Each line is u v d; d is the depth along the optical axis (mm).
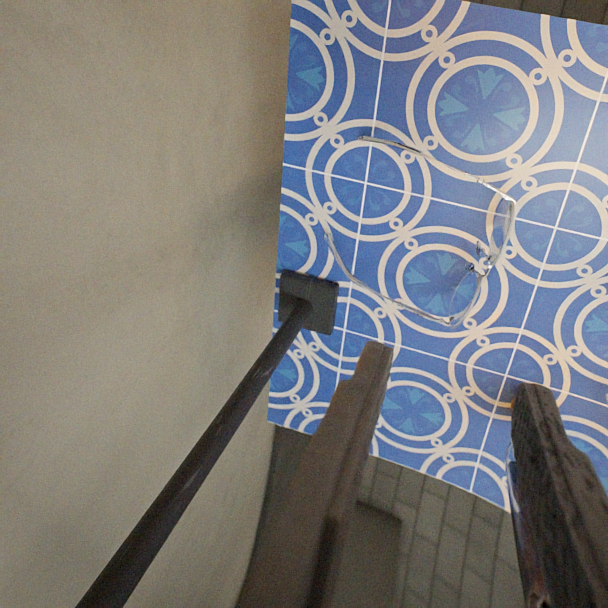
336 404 109
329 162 352
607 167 307
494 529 1545
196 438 594
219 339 577
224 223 518
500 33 291
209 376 575
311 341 423
